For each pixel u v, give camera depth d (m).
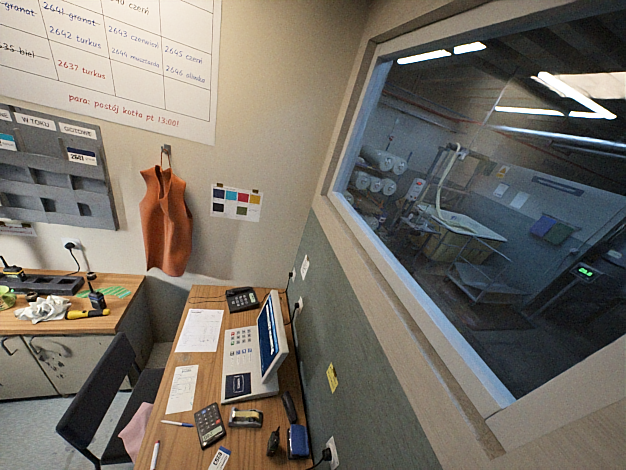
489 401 0.422
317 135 1.232
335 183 1.256
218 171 1.229
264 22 0.934
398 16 0.769
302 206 1.461
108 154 1.079
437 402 0.472
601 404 0.298
